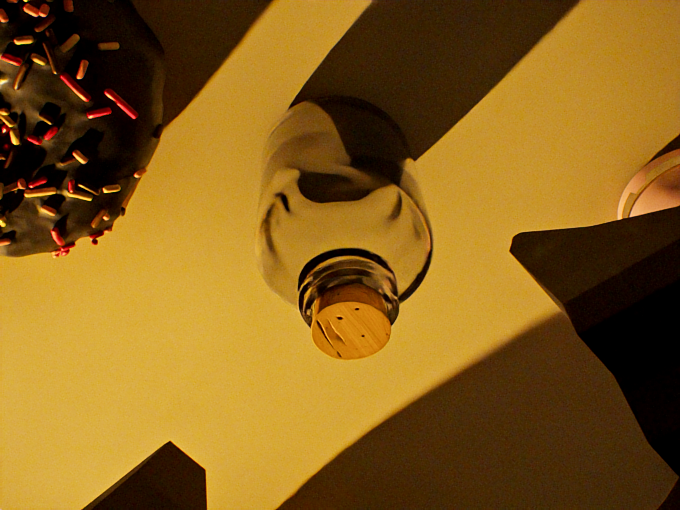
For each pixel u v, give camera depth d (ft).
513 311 1.010
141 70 0.776
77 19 0.738
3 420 1.064
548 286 0.340
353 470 1.121
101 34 0.748
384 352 1.032
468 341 1.028
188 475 0.602
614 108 0.893
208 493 1.133
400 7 0.836
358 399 1.065
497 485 1.141
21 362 1.023
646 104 0.892
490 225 0.954
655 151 0.917
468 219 0.950
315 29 0.844
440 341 1.027
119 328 1.005
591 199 0.942
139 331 1.007
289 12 0.836
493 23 0.847
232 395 1.057
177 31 0.841
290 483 1.129
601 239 0.365
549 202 0.943
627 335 0.282
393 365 1.042
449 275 0.983
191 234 0.948
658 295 0.275
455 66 0.866
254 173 0.915
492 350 1.036
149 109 0.795
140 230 0.944
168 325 1.005
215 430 1.082
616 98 0.888
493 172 0.923
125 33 0.763
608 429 1.100
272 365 1.037
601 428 1.099
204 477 0.615
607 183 0.934
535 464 1.125
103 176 0.803
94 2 0.743
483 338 1.027
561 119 0.897
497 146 0.909
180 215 0.937
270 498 1.140
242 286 0.982
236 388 1.052
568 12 0.844
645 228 0.334
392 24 0.844
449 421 1.087
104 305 0.989
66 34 0.738
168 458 0.596
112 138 0.786
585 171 0.926
